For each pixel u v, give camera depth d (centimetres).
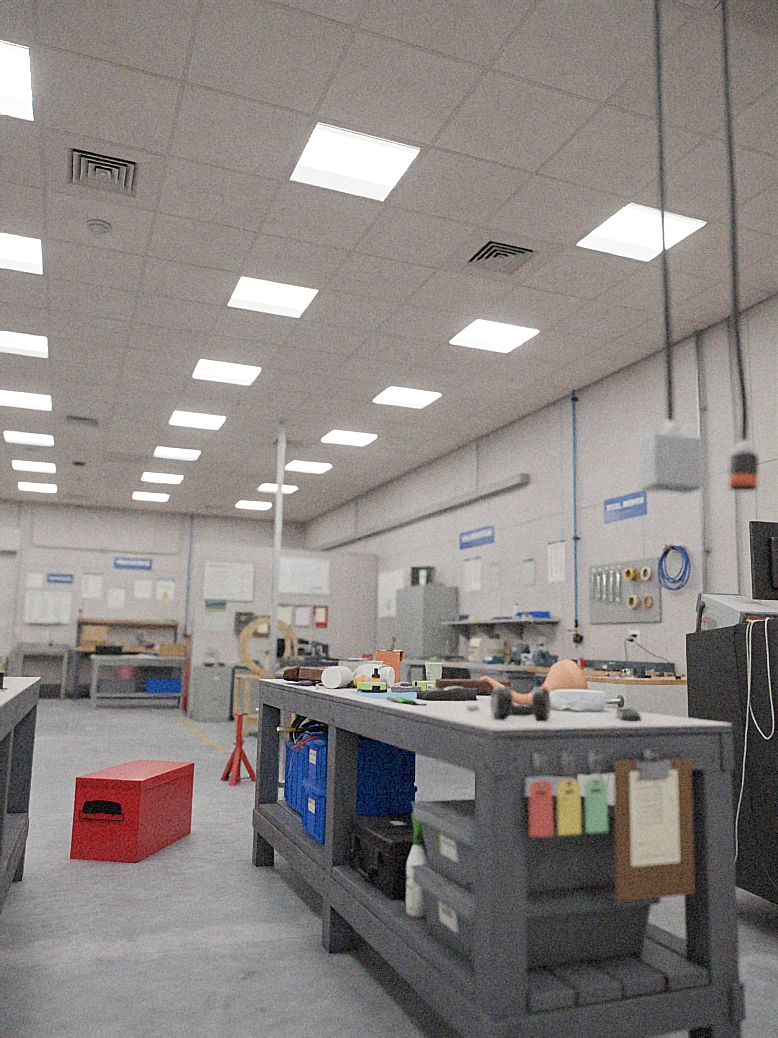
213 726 1038.2
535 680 721.8
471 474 1000.0
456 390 806.2
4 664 1329.6
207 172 441.3
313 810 327.7
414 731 229.5
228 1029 226.9
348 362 733.4
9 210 485.1
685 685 479.2
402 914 237.6
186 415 923.2
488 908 184.5
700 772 209.9
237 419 929.0
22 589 1492.9
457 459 1040.1
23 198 471.5
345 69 360.0
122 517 1572.9
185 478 1272.3
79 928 303.4
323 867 296.7
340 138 418.1
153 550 1585.8
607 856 210.1
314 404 864.3
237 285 582.0
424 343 683.1
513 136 404.3
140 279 573.5
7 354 732.2
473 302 599.8
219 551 1196.5
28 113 398.7
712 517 617.3
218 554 1195.4
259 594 1209.6
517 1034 180.9
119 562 1559.9
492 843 185.2
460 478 1027.9
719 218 476.0
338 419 919.5
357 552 1376.3
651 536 680.7
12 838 317.1
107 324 657.4
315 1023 231.6
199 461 1150.2
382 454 1083.3
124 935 297.2
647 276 552.0
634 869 194.5
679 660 638.9
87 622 1525.6
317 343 688.6
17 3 326.6
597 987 190.0
